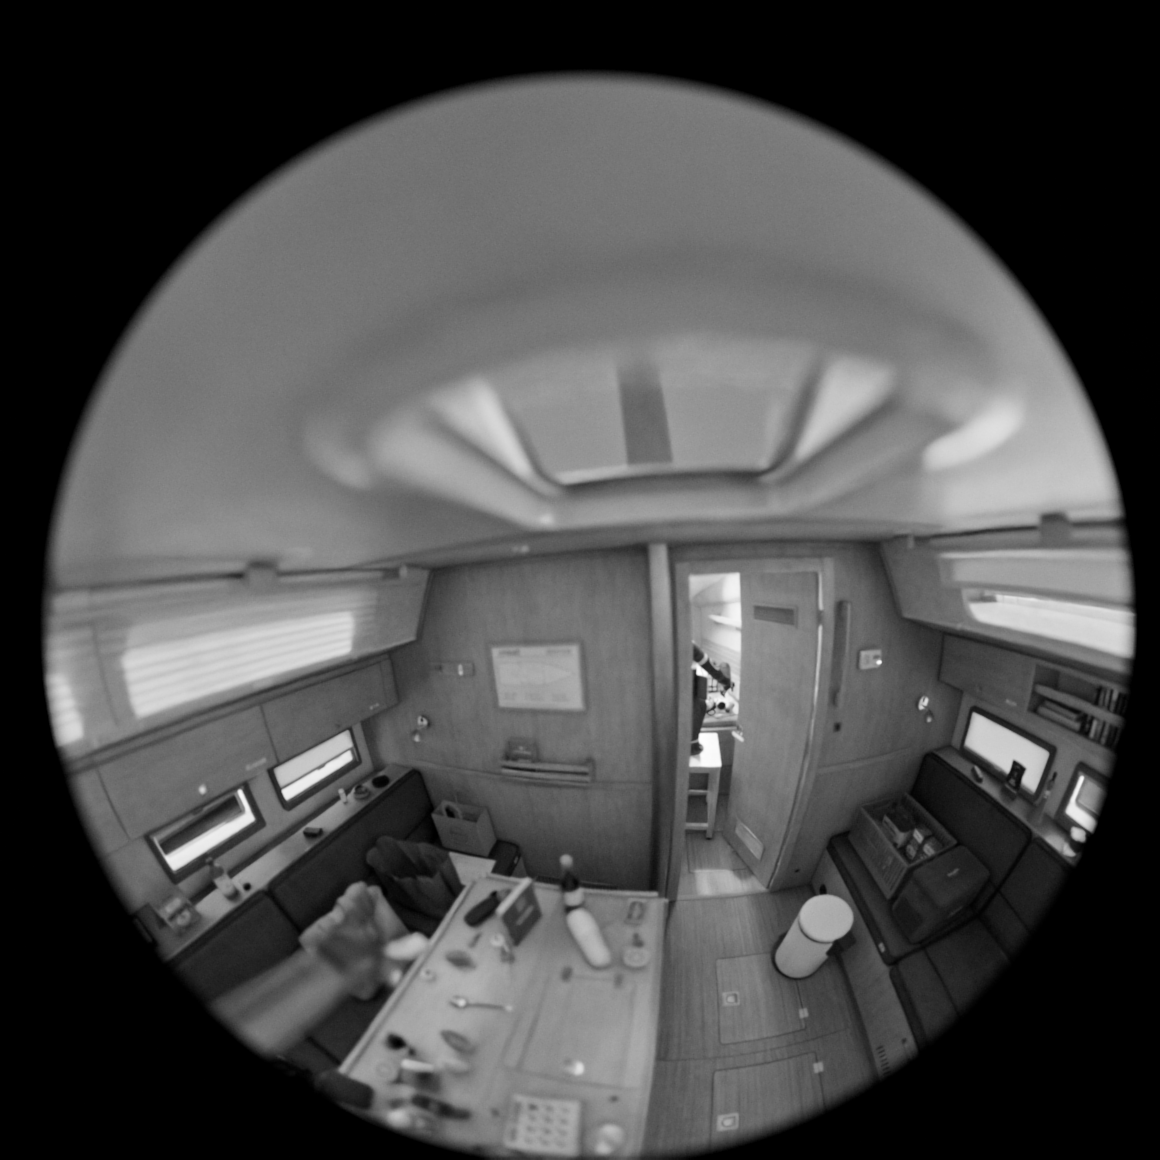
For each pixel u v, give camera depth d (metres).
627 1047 0.339
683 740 1.290
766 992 0.687
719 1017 0.629
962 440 0.124
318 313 0.063
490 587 1.377
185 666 0.400
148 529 0.131
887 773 1.120
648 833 1.394
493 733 1.470
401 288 0.070
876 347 0.081
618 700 1.334
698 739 2.049
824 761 1.190
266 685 0.701
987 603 0.805
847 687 1.136
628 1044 0.348
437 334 0.104
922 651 1.030
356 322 0.079
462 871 1.280
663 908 0.897
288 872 0.654
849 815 1.184
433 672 1.478
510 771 1.405
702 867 1.654
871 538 0.921
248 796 0.802
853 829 1.106
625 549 1.240
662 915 0.830
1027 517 0.240
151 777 0.277
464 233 0.053
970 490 0.239
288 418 0.123
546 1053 0.323
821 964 0.716
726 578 2.999
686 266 0.074
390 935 0.720
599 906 0.884
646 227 0.057
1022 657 0.485
